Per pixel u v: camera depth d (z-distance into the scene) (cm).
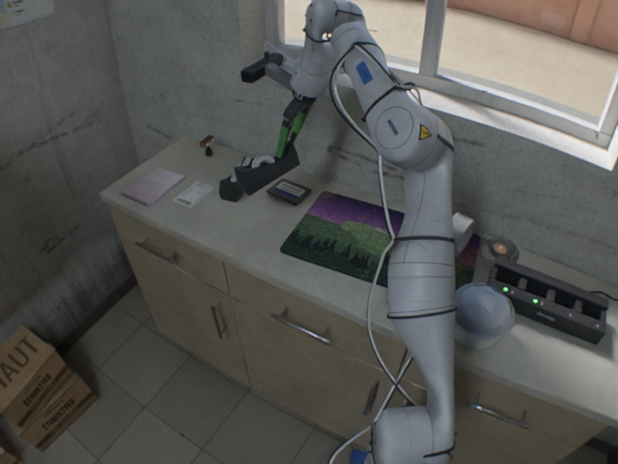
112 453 141.9
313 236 110.4
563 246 100.8
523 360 80.9
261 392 157.0
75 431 146.9
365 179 124.9
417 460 47.1
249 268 103.2
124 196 123.8
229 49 120.6
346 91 109.8
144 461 141.1
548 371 78.2
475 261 103.4
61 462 135.2
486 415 91.3
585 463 134.3
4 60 107.1
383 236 110.5
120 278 200.6
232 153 143.3
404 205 121.3
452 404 48.7
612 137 86.5
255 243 108.8
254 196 124.2
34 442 131.6
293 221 115.5
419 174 57.9
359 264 102.7
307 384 129.9
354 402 121.2
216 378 172.7
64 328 173.6
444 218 53.6
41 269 152.7
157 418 156.4
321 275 100.5
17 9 103.7
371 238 109.9
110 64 149.1
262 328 121.8
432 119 51.7
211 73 130.4
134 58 145.0
